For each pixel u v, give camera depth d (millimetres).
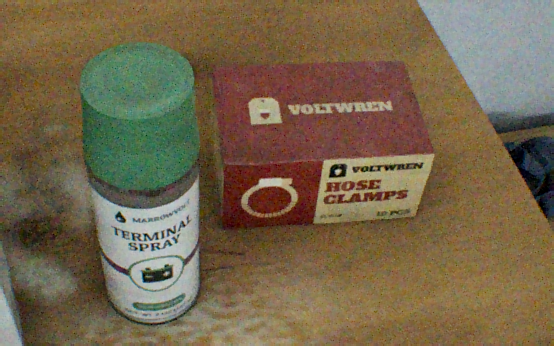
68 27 616
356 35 631
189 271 441
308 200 493
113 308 466
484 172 550
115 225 396
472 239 514
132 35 614
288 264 493
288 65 516
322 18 641
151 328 459
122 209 384
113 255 418
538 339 470
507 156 561
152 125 346
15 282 471
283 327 466
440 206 529
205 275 484
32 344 447
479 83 970
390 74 517
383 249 505
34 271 477
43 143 541
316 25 635
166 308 451
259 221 504
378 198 501
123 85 353
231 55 607
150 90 352
